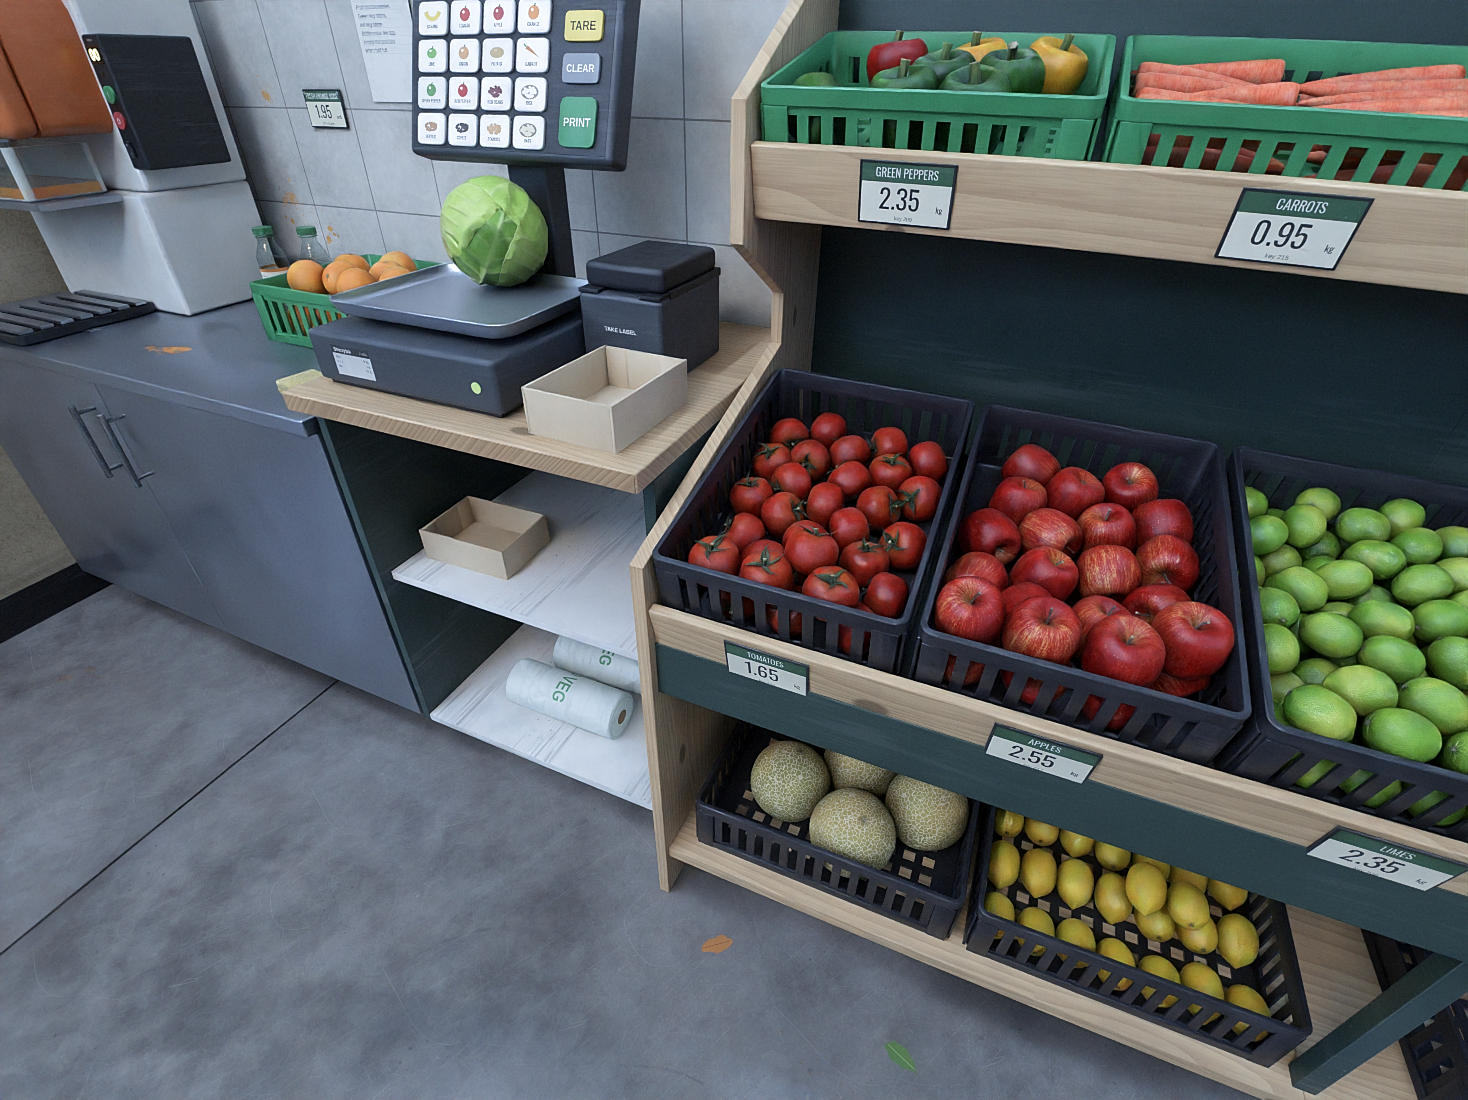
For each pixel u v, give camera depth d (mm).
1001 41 842
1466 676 679
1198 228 697
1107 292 1038
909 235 1107
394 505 1240
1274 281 948
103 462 1383
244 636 1649
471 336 967
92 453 1463
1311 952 1055
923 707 775
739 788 1289
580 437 867
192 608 1690
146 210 1384
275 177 1594
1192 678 685
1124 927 1083
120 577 1783
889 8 958
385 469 1202
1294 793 653
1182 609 682
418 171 1431
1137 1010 971
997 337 1136
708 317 1103
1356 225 640
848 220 836
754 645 825
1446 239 622
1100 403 1126
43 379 1378
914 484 955
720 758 1213
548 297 1072
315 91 1418
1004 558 886
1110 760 708
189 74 1346
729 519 951
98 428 1391
